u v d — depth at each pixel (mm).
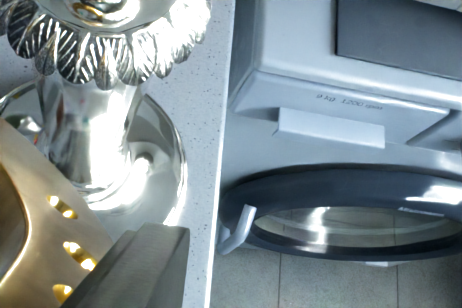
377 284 1423
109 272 54
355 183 769
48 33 186
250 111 637
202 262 415
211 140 447
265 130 693
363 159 758
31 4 186
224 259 1347
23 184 127
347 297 1393
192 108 452
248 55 578
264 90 588
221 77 467
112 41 189
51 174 150
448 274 1481
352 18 577
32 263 96
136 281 53
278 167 812
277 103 614
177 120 445
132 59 193
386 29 583
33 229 109
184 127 445
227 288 1327
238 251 1361
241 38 622
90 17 188
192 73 461
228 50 477
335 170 781
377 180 765
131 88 237
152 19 194
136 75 197
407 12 597
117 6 190
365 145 635
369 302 1403
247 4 621
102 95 233
